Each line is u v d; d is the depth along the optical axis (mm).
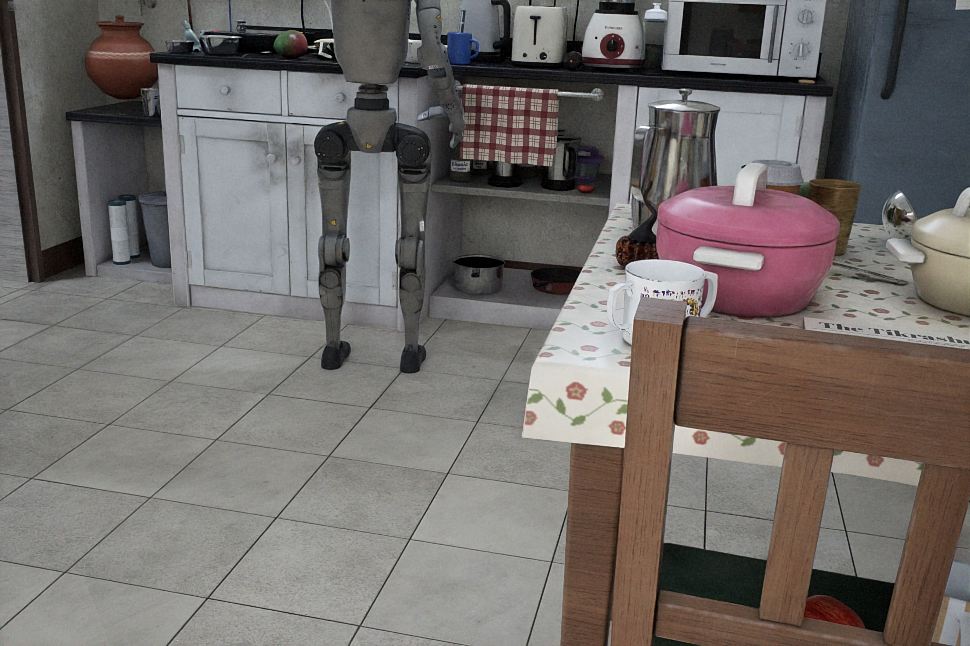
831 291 1173
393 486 2223
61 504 2096
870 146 2635
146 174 3937
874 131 2622
